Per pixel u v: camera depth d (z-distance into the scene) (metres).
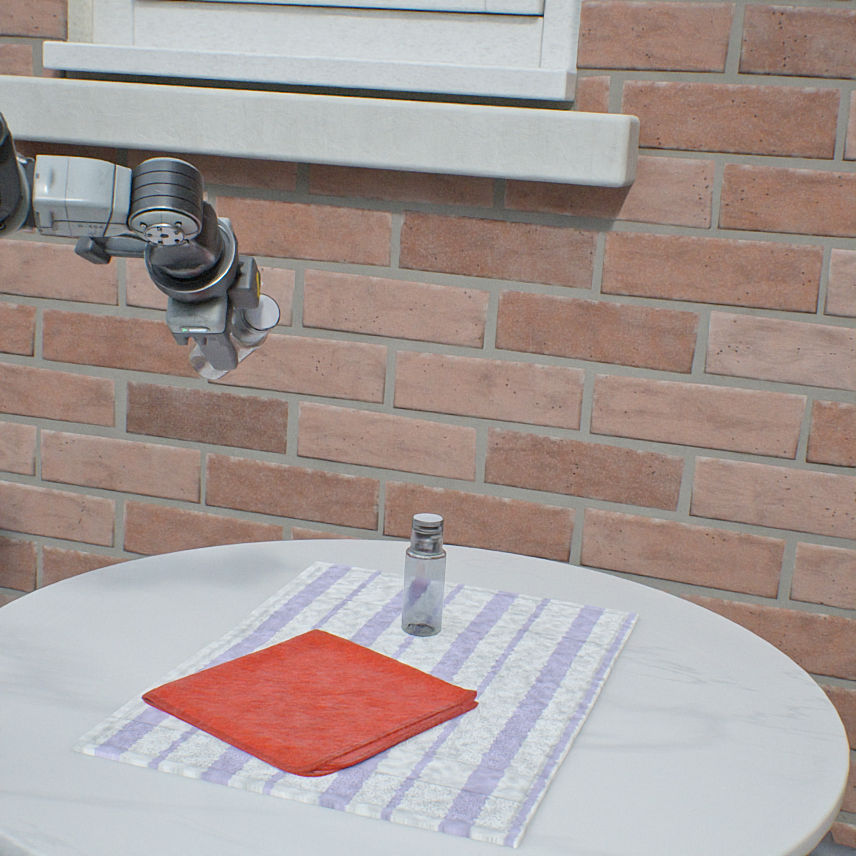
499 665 1.126
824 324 1.394
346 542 1.427
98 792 0.894
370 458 1.578
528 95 1.401
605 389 1.476
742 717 1.068
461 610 1.244
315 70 1.466
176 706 0.999
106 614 1.193
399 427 1.560
